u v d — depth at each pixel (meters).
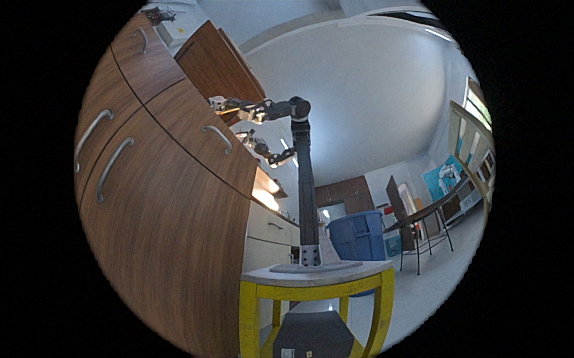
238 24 1.041
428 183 1.700
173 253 0.146
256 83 1.044
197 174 0.271
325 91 1.956
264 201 1.357
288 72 1.739
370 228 0.927
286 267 0.284
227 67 0.680
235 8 0.787
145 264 0.077
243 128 1.281
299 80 1.840
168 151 0.205
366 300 0.452
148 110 0.155
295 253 1.143
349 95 1.949
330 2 0.629
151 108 0.162
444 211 1.308
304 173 0.506
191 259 0.176
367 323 0.172
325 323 0.159
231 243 0.299
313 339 0.088
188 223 0.209
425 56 0.715
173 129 0.223
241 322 0.103
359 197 3.487
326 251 0.309
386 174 3.418
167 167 0.197
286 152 0.838
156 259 0.105
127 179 0.104
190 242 0.194
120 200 0.080
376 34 0.925
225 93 0.840
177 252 0.155
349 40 1.172
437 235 1.108
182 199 0.215
